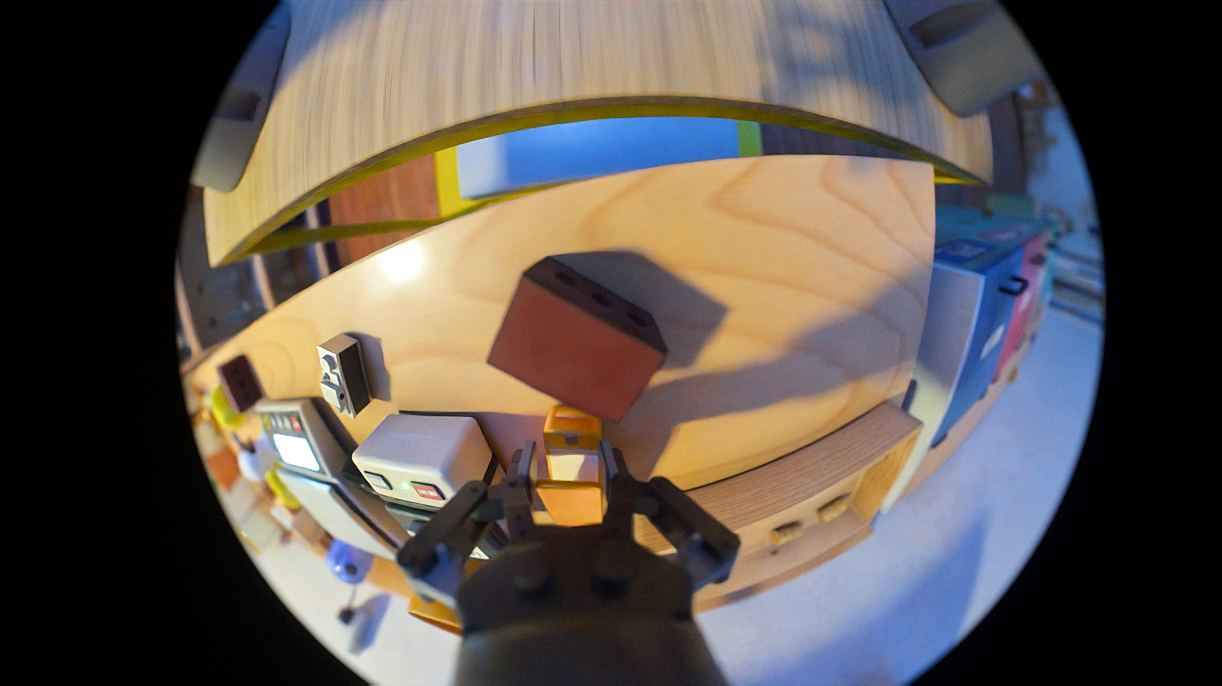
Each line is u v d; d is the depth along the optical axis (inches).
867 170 6.14
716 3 4.36
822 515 10.39
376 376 6.24
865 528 10.99
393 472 4.46
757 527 10.39
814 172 6.03
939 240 12.09
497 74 4.47
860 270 7.07
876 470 9.69
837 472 7.24
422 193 34.21
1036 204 25.99
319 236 11.69
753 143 32.71
